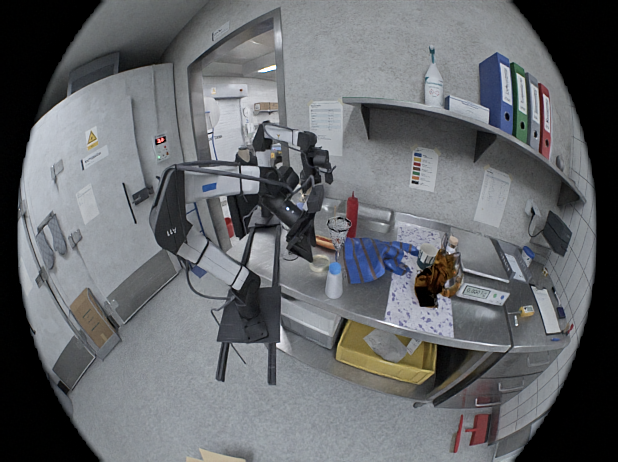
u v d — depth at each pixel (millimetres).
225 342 439
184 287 1787
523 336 244
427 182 821
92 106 530
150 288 1557
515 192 513
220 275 378
